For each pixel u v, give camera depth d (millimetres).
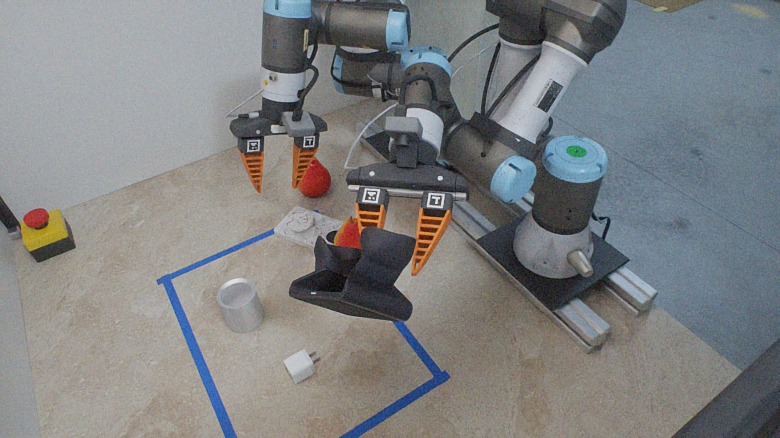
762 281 1889
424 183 588
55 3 854
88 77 946
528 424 706
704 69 3050
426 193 588
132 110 1024
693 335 800
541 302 805
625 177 2345
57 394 757
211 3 994
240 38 1065
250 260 942
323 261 620
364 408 730
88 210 1056
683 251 2008
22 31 850
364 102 1330
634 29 3472
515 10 665
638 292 814
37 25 857
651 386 741
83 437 709
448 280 895
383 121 1263
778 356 125
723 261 1965
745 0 3792
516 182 641
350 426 711
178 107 1074
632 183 2313
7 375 697
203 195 1080
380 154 1139
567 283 824
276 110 735
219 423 719
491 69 801
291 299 875
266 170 1135
